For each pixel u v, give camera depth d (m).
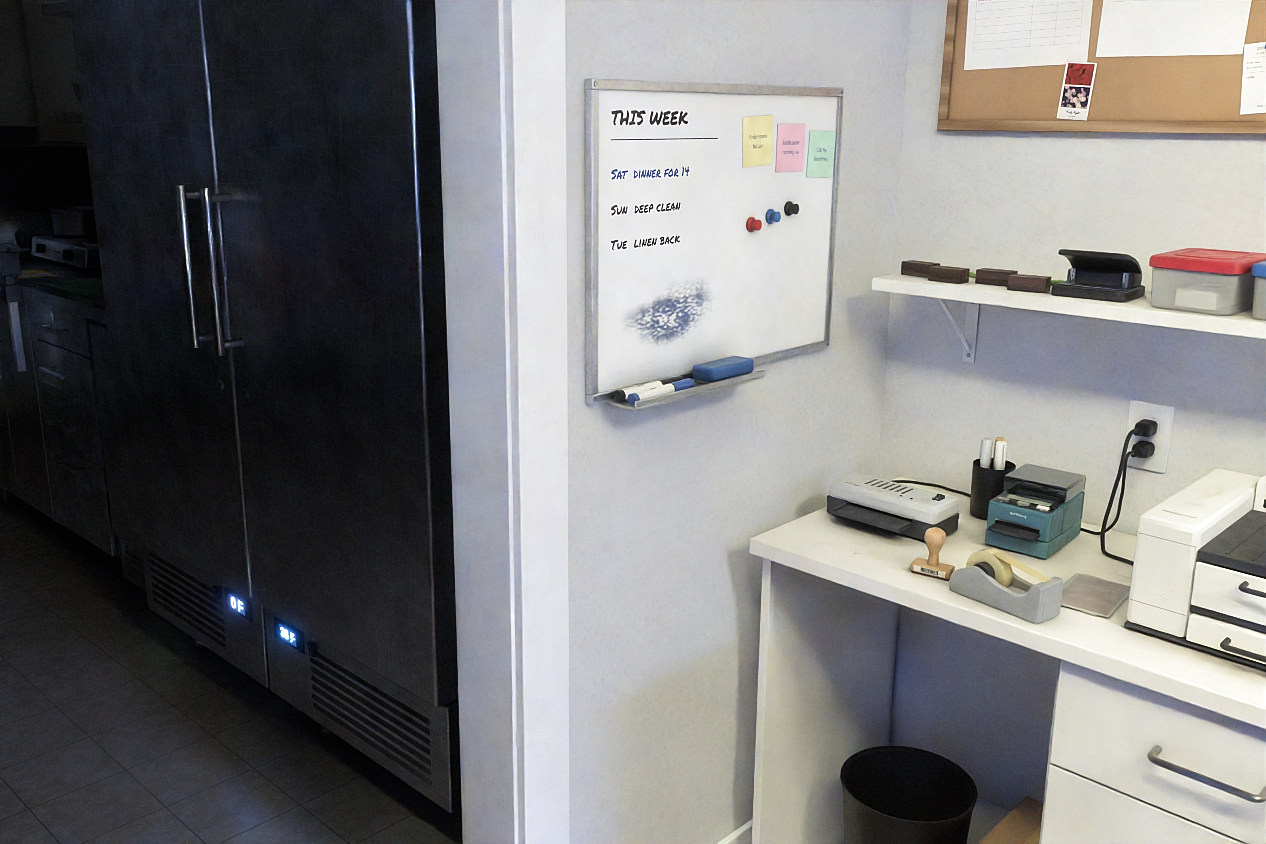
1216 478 1.679
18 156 4.062
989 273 1.910
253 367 2.371
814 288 1.981
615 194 1.586
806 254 1.945
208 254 2.293
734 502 1.945
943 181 2.071
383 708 2.299
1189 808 1.477
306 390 2.236
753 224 1.804
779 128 1.825
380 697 2.300
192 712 2.809
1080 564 1.797
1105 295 1.752
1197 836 1.477
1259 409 1.774
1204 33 1.726
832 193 1.966
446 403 1.997
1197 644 1.508
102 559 3.734
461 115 1.485
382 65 1.873
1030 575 1.751
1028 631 1.567
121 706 2.836
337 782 2.520
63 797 2.466
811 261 1.960
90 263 3.790
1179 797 1.483
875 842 1.986
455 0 1.452
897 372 2.209
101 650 3.126
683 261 1.717
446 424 2.005
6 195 4.057
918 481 2.194
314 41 1.998
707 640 1.962
